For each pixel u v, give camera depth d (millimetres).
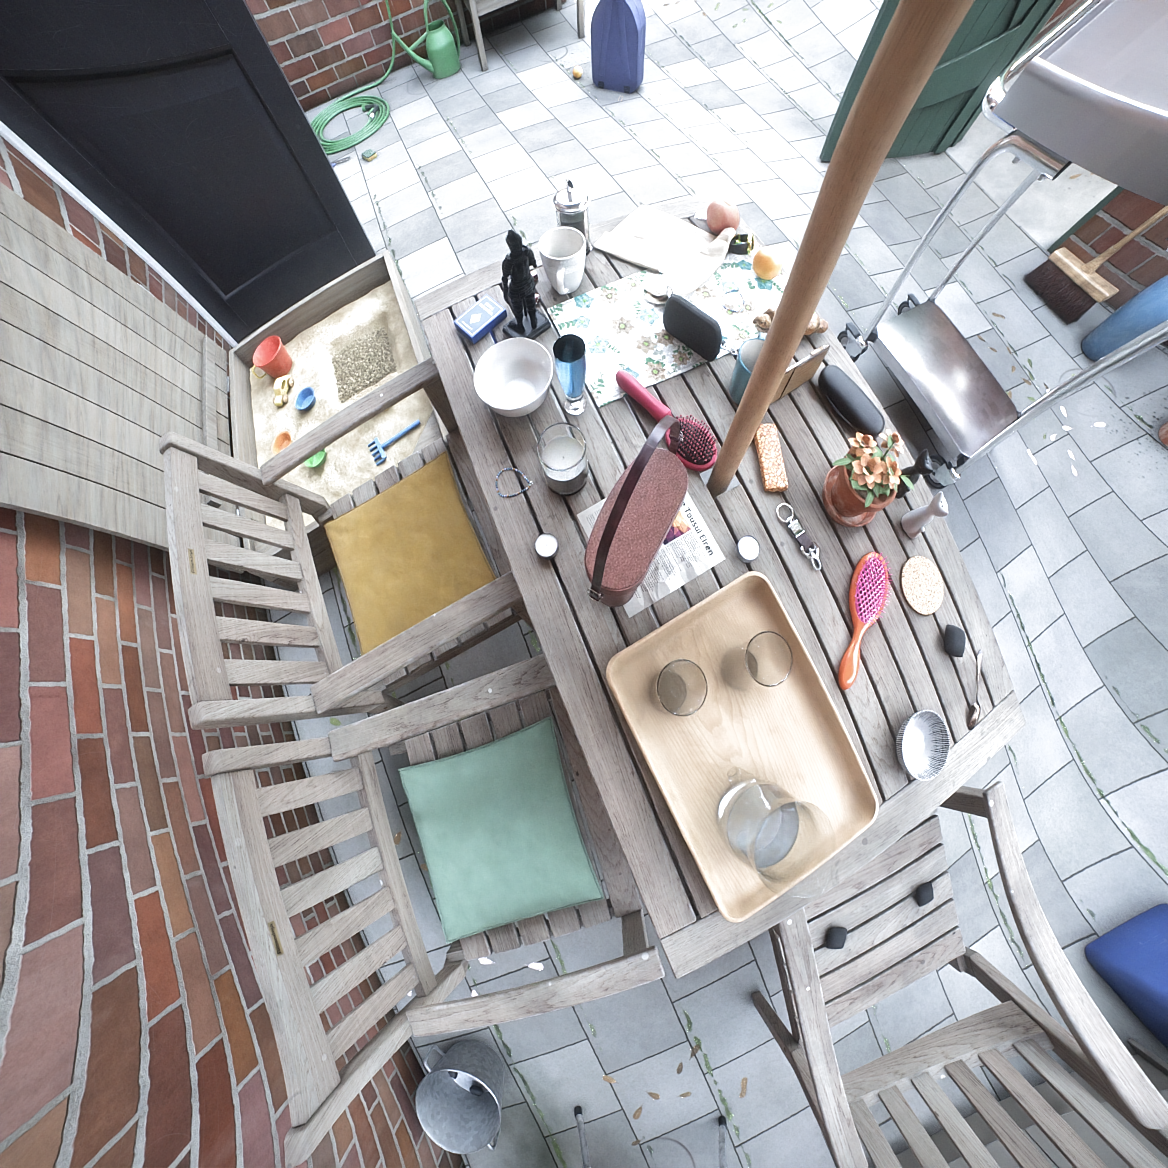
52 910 591
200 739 1035
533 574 760
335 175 1429
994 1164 593
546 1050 1230
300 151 1291
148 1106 615
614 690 682
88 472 820
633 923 878
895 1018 1156
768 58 2131
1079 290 1558
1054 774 1259
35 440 747
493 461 805
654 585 744
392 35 2034
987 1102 638
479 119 2121
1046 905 1180
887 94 206
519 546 771
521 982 1283
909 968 839
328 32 2117
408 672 1077
